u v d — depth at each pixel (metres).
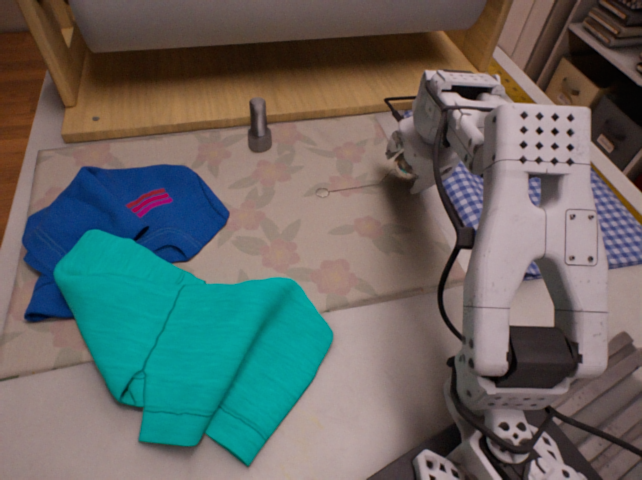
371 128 0.597
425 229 0.486
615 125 1.711
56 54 0.517
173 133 0.566
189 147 0.548
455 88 0.334
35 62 2.258
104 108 0.565
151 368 0.346
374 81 0.647
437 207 0.511
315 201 0.502
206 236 0.457
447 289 0.439
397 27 0.582
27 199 0.479
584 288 0.218
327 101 0.607
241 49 0.681
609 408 0.372
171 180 0.497
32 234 0.425
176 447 0.332
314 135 0.579
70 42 0.580
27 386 0.353
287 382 0.360
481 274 0.217
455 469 0.284
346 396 0.364
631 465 0.313
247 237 0.463
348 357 0.386
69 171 0.508
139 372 0.346
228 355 0.342
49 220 0.429
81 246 0.405
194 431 0.320
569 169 0.220
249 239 0.461
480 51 0.668
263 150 0.549
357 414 0.355
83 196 0.448
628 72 1.602
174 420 0.324
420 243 0.472
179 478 0.319
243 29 0.528
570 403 0.339
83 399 0.349
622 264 0.473
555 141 0.221
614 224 0.506
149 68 0.631
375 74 0.659
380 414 0.357
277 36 0.553
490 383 0.232
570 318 0.223
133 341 0.356
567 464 0.306
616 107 1.693
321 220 0.484
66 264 0.385
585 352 0.216
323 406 0.358
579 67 2.001
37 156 0.522
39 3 0.488
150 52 0.659
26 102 2.042
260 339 0.382
